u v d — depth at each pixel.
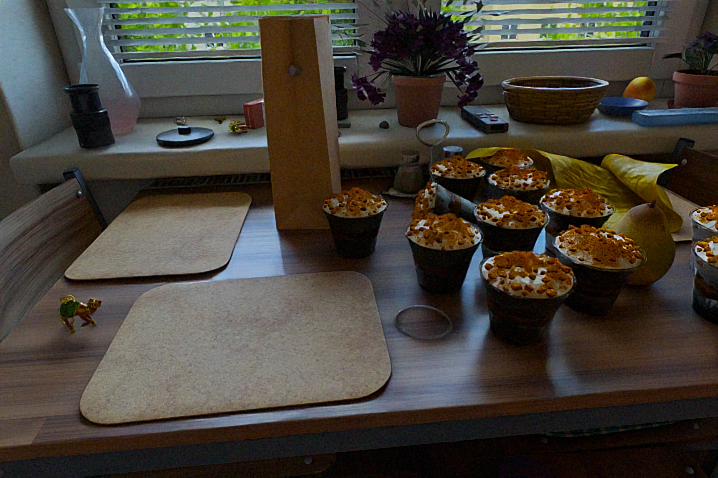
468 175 0.711
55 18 0.962
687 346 0.465
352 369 0.440
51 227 0.728
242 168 0.853
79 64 0.983
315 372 0.439
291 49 0.617
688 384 0.420
